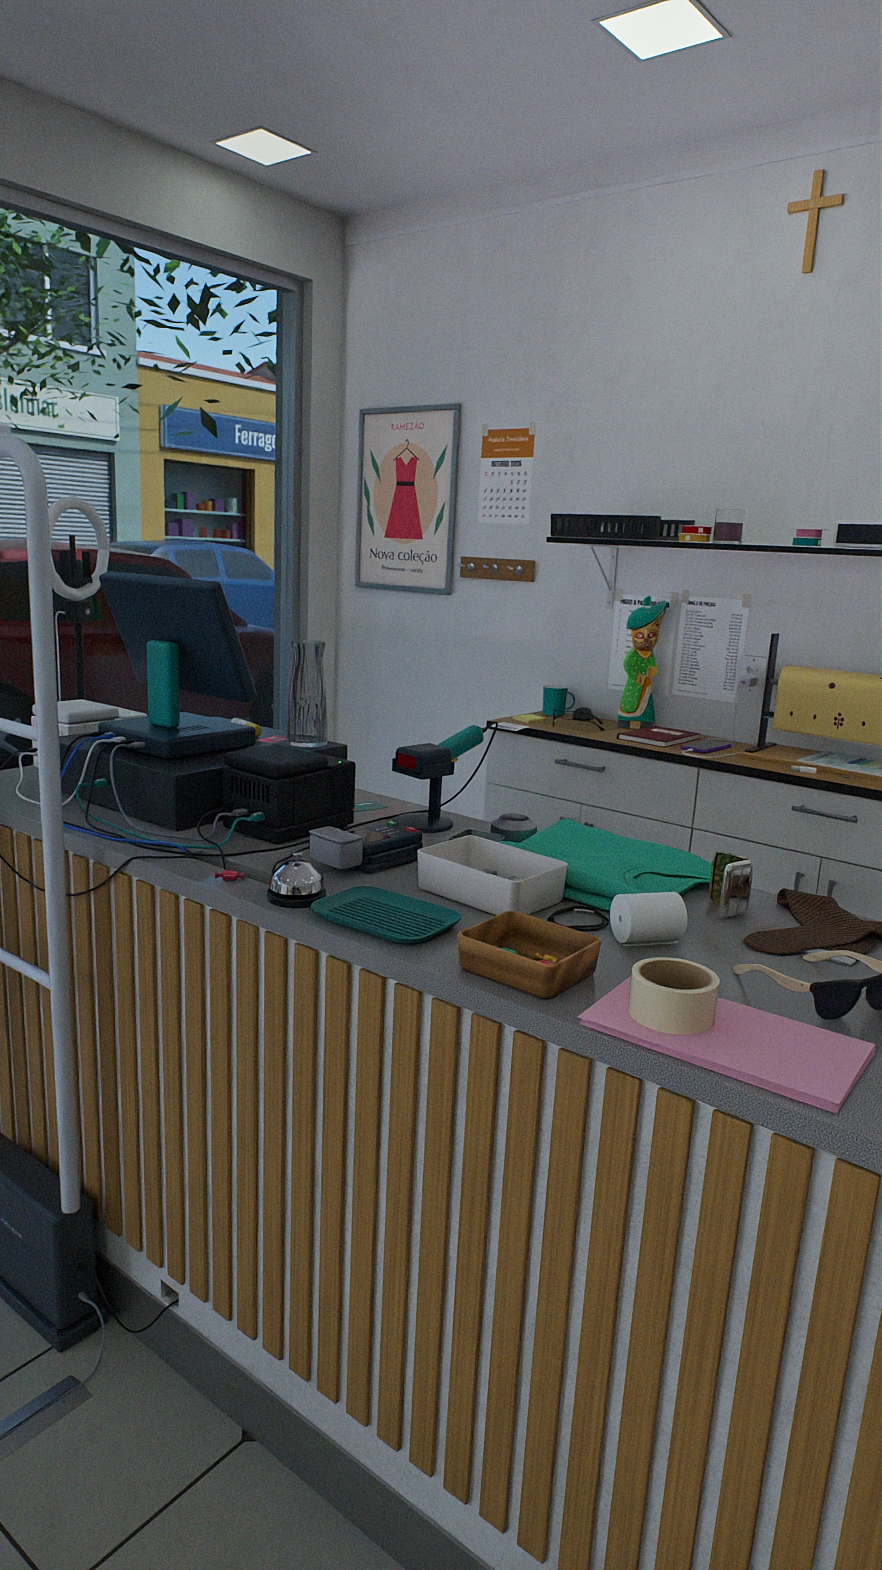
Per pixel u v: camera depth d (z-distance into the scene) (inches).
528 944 49.81
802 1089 37.44
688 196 109.09
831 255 101.11
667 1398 42.71
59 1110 66.03
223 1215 61.14
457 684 139.90
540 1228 45.65
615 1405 44.57
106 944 64.56
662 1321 41.84
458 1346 49.89
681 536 108.24
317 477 144.24
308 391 140.65
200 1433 63.43
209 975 58.56
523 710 133.63
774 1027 42.32
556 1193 44.32
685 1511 42.69
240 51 92.75
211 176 121.57
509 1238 46.53
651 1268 41.75
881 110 96.30
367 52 91.76
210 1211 62.54
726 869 54.75
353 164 119.19
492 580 133.38
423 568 139.94
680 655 118.28
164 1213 66.03
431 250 131.00
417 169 119.78
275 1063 55.47
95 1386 66.52
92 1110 69.20
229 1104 59.15
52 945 63.14
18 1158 73.51
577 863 60.90
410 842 62.83
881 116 96.38
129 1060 65.09
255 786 65.13
